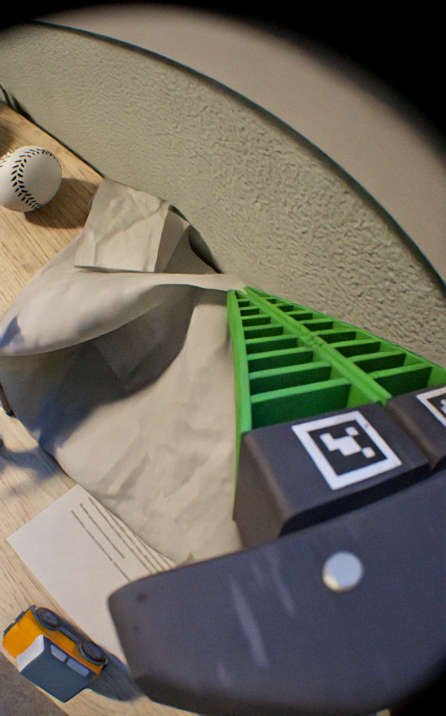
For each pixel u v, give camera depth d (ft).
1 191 0.886
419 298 0.441
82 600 0.895
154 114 0.652
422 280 0.412
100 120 0.852
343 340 0.374
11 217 1.059
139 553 0.911
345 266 0.563
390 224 0.398
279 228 0.654
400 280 0.458
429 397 0.242
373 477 0.190
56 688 0.699
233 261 0.923
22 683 2.678
